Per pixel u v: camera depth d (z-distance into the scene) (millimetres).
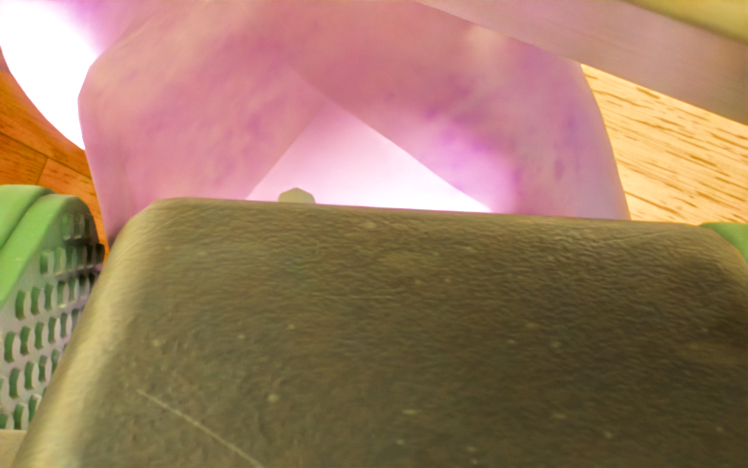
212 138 110
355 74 106
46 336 106
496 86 110
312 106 106
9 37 178
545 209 113
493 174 110
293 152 106
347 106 106
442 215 51
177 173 110
